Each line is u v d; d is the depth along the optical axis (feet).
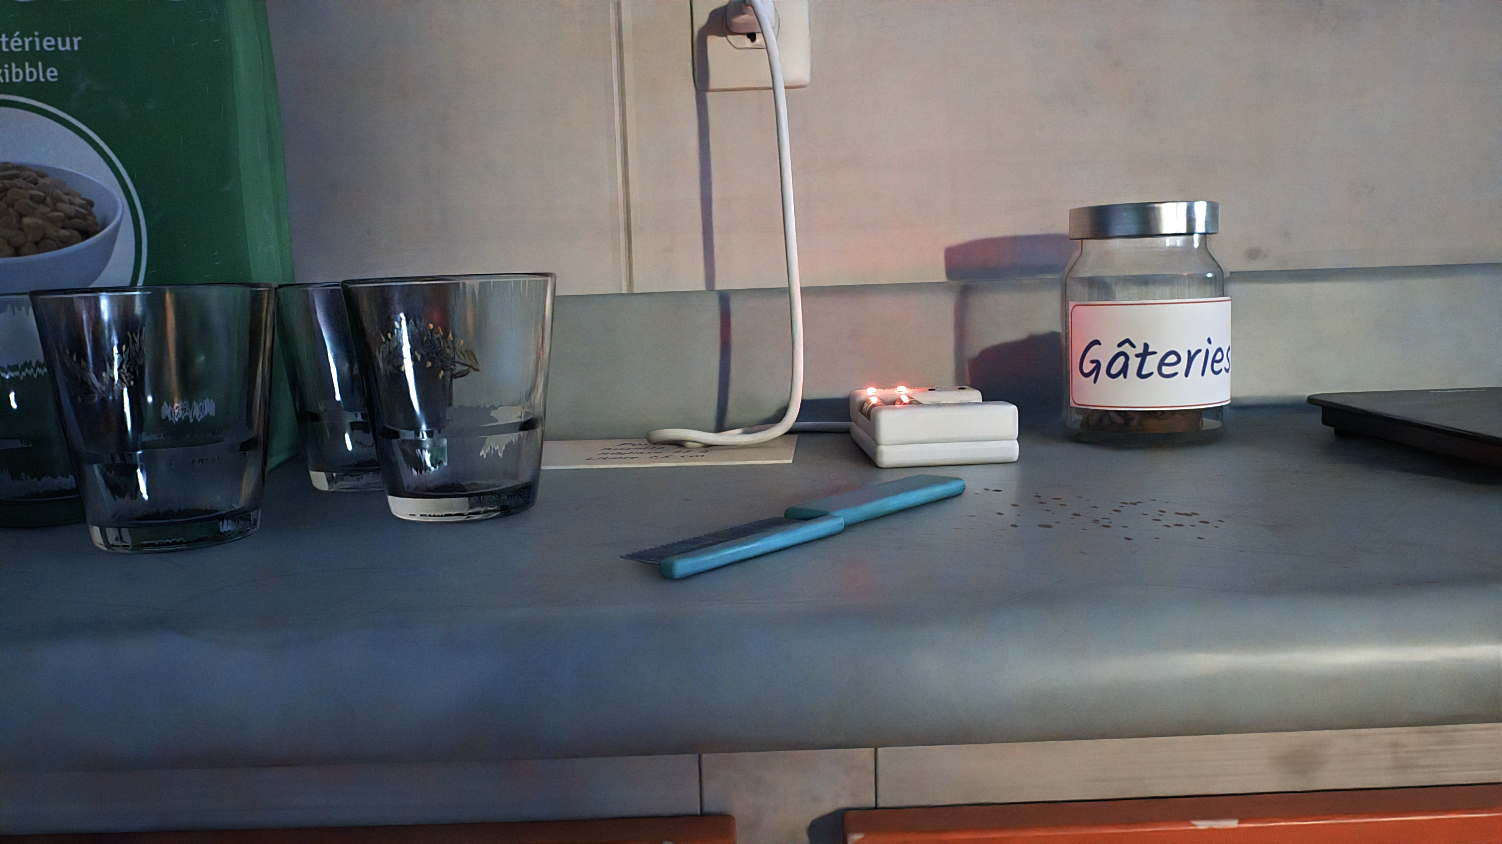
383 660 1.051
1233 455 1.902
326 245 2.461
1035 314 2.414
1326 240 2.457
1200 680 1.040
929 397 2.142
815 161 2.441
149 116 1.882
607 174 2.444
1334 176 2.443
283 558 1.402
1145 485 1.670
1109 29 2.411
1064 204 2.450
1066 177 2.444
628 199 2.450
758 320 2.416
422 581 1.266
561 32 2.413
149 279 1.900
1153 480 1.706
